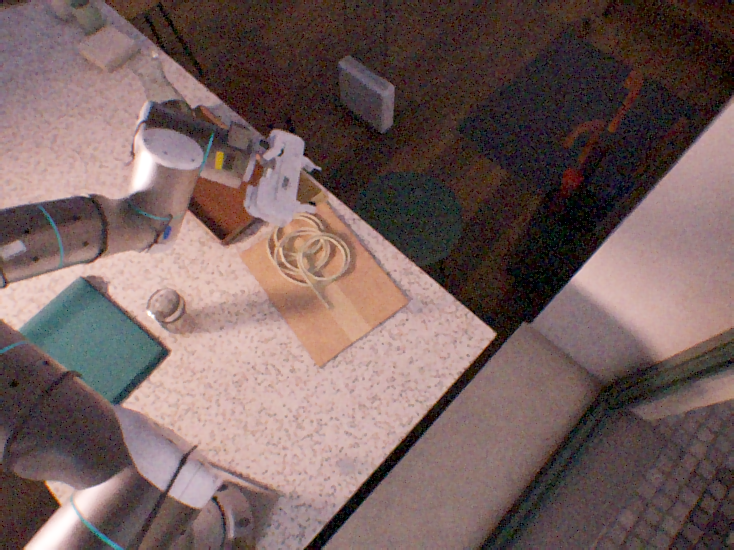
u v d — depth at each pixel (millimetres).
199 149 811
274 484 882
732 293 856
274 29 2686
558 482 1254
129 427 513
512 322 1975
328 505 867
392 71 2551
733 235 778
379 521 1258
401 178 1473
